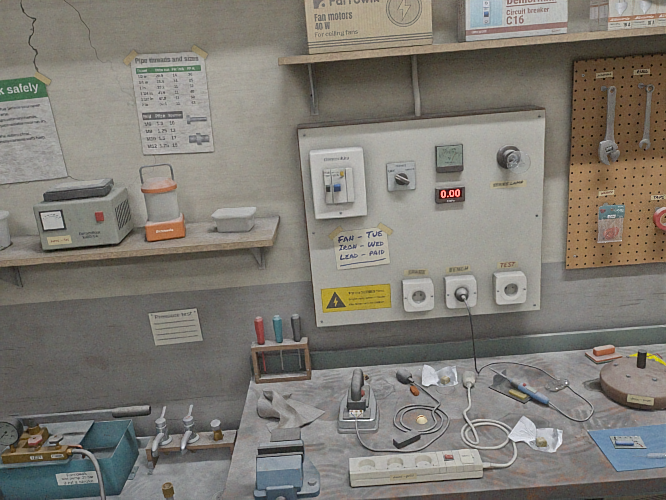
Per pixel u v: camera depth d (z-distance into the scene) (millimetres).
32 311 1849
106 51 1619
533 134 1593
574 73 1630
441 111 1680
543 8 1419
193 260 1805
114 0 1581
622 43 1630
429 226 1668
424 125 1582
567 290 1851
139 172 1585
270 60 1632
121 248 1565
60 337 1878
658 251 1790
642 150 1697
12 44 1611
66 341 1882
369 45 1439
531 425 1481
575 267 1802
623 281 1844
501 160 1602
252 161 1716
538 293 1734
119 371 1917
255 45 1620
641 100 1654
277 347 1796
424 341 1898
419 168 1617
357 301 1734
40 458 1705
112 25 1599
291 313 1863
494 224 1668
